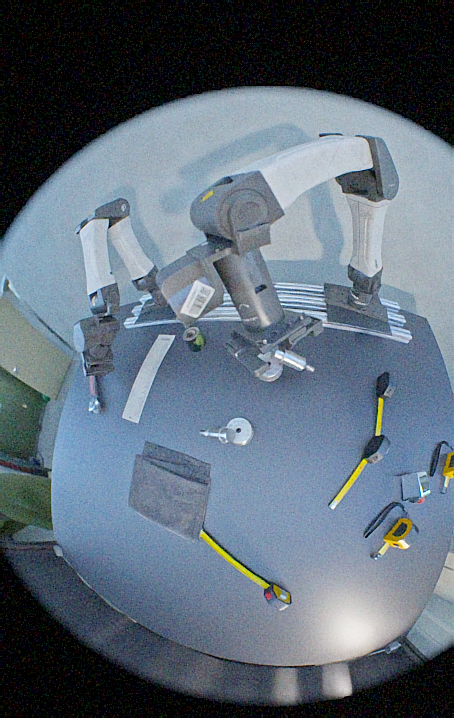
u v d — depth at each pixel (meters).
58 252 0.292
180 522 0.288
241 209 0.090
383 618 0.140
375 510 0.290
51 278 0.430
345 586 0.221
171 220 0.424
